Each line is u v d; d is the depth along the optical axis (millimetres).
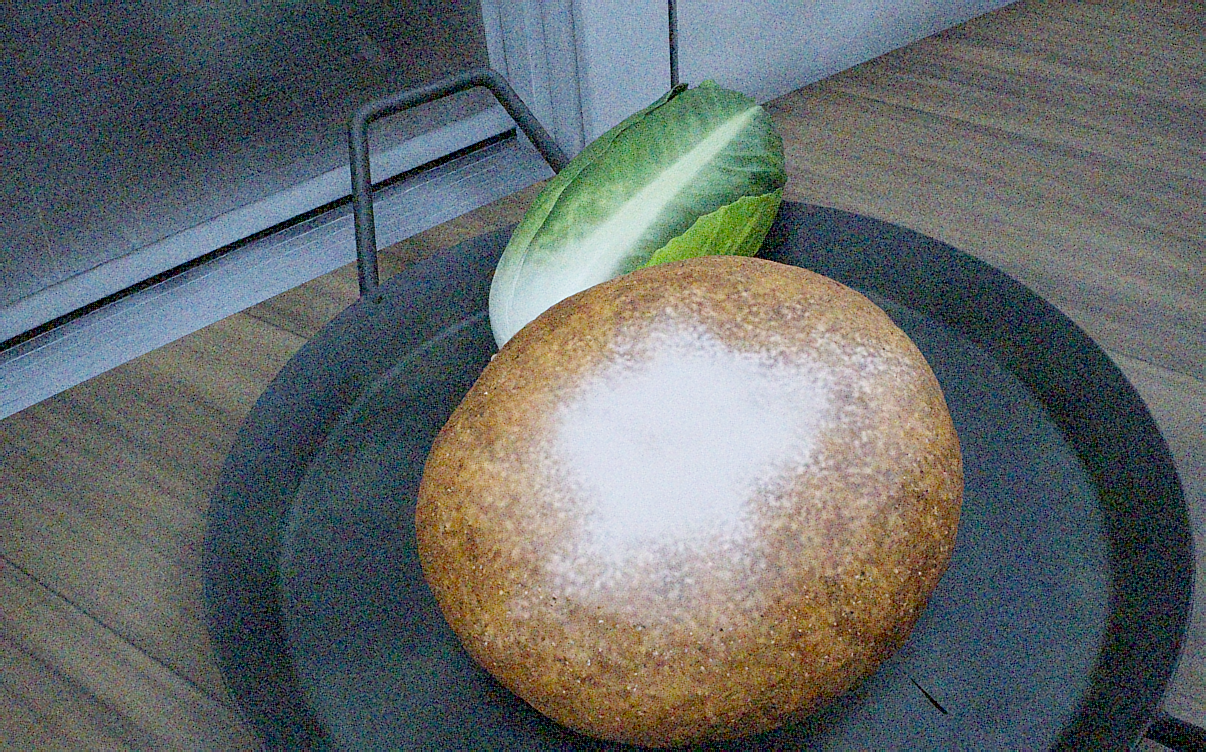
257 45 581
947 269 554
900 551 364
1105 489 468
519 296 477
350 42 612
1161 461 447
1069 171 657
